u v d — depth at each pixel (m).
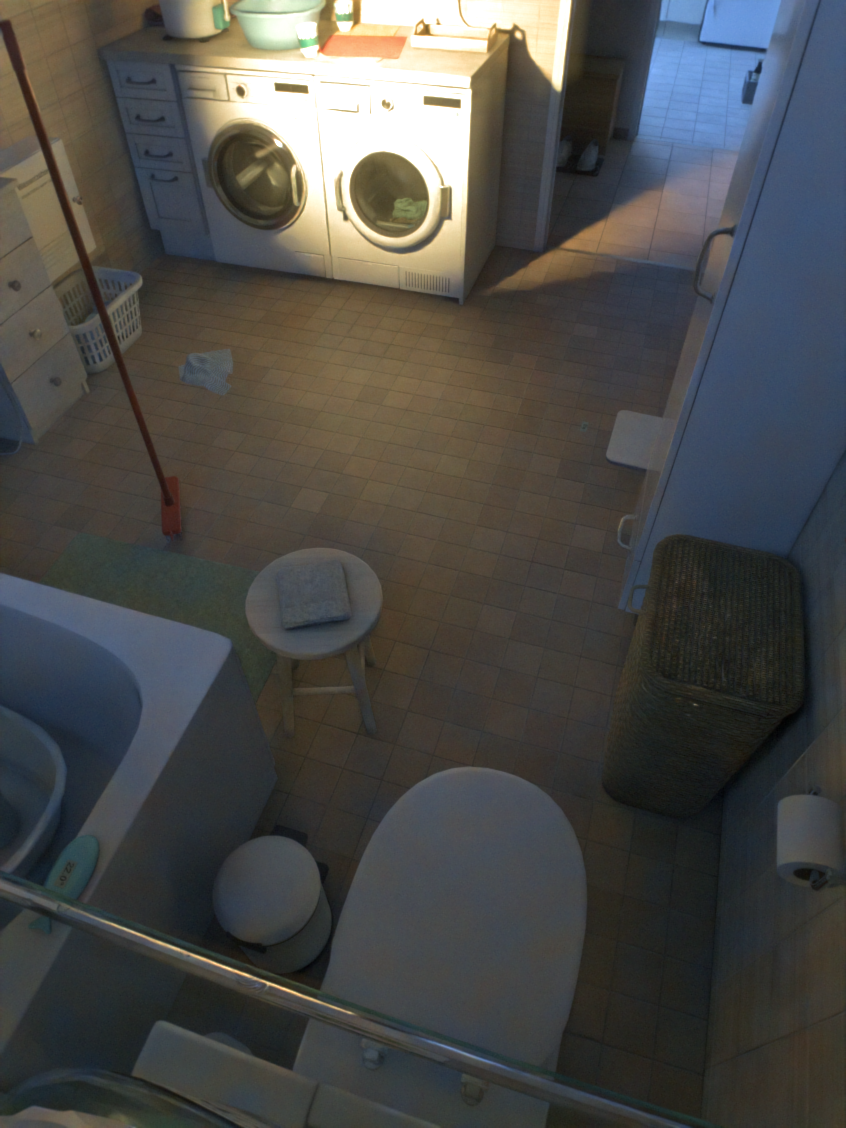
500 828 1.228
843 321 1.254
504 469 2.505
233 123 2.903
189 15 2.776
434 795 1.269
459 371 2.884
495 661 1.996
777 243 1.196
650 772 1.566
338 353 2.965
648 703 1.383
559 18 2.814
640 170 4.239
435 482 2.462
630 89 4.364
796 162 1.101
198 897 1.459
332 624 1.556
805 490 1.531
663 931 1.544
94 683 1.500
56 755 1.459
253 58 2.678
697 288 1.334
